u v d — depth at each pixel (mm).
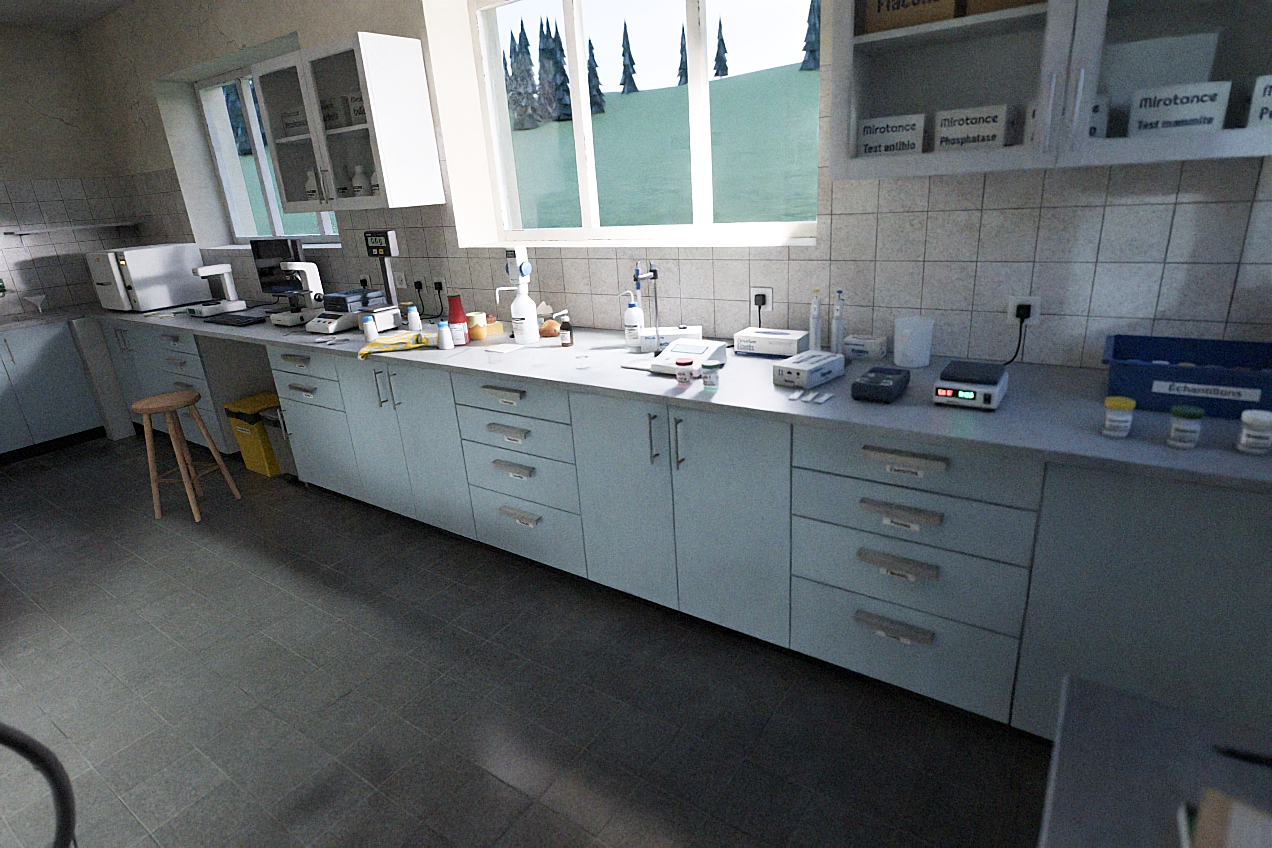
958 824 1616
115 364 4742
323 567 2959
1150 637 1500
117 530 3452
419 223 3423
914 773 1759
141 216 5240
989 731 1870
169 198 4883
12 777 1958
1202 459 1350
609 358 2450
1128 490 1437
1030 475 1539
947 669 1807
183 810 1808
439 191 3229
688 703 2047
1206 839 716
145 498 3816
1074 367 1970
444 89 3116
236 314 4098
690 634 2354
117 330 4450
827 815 1663
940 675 1824
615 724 1988
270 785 1866
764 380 2062
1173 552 1425
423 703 2126
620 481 2285
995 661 1723
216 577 2942
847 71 1790
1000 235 1983
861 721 1935
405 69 2995
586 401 2261
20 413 4474
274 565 3005
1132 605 1501
